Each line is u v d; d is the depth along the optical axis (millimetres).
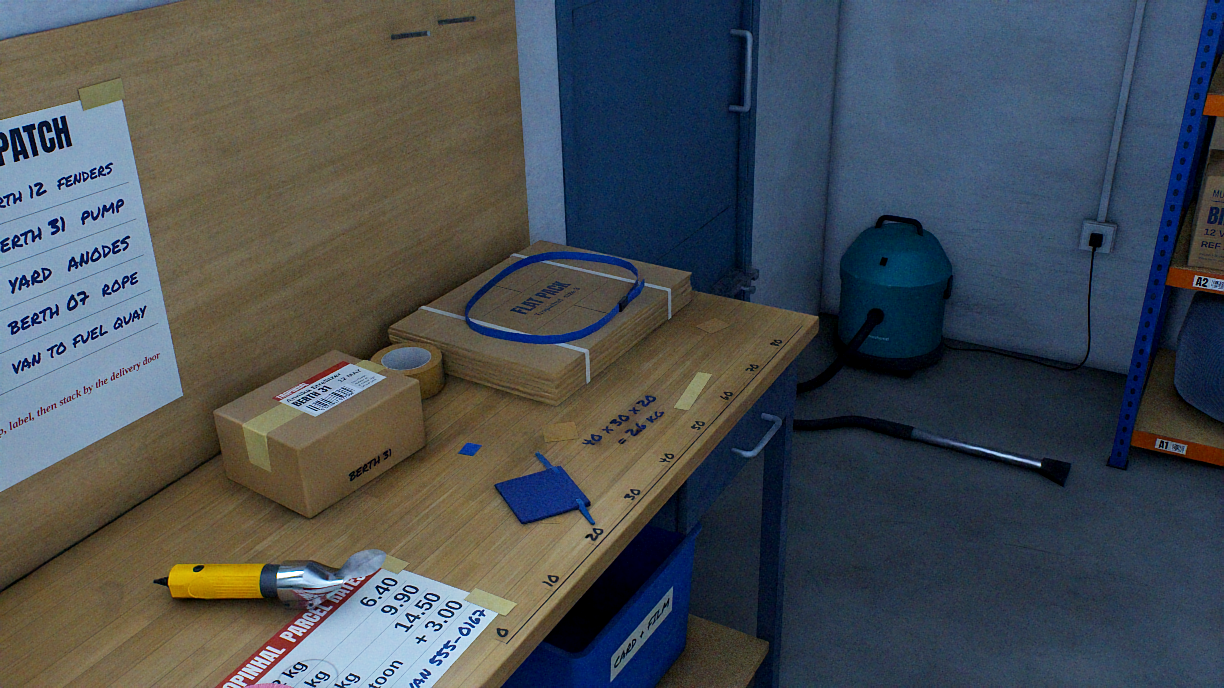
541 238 2291
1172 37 3123
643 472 1551
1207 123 3108
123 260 1413
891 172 3696
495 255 2137
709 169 3000
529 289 1972
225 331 1587
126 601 1338
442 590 1339
